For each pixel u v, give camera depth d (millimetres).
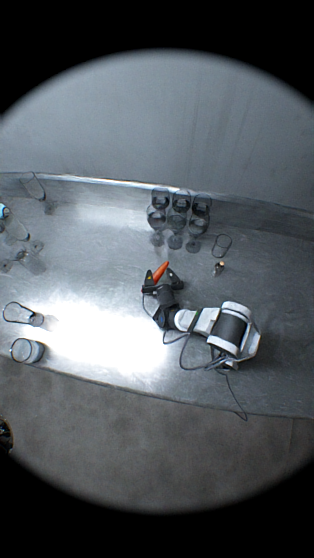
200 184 794
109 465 1340
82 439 1402
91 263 887
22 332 785
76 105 562
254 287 846
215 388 716
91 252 906
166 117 568
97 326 794
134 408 1485
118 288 848
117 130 634
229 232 938
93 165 793
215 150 643
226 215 892
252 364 743
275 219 847
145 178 817
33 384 1533
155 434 1421
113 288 848
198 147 645
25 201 1016
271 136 554
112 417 1461
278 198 772
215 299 830
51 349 763
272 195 765
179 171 754
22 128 650
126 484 1292
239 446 1382
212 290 843
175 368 741
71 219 969
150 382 725
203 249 908
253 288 845
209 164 699
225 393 710
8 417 1434
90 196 939
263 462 1331
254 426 1429
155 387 719
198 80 454
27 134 676
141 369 741
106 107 562
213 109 520
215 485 1284
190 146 648
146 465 1344
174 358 753
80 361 749
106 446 1389
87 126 631
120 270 875
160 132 619
